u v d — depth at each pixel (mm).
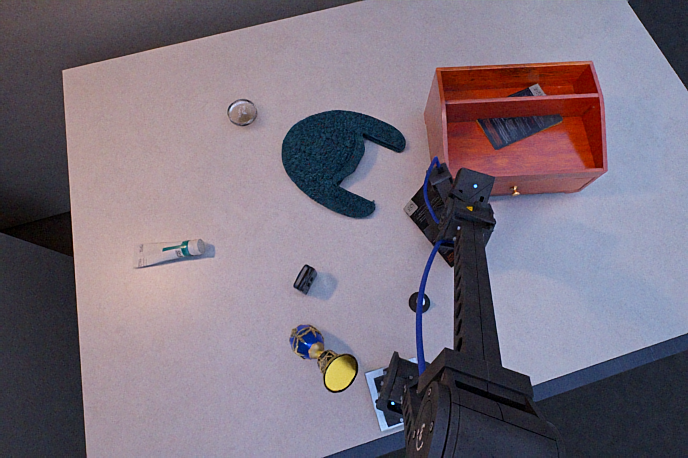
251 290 850
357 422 767
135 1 1014
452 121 872
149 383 789
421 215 870
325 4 1199
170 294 847
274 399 780
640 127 982
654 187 929
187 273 861
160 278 858
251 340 816
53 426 1308
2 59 1049
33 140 1348
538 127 864
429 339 817
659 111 997
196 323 827
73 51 1090
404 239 887
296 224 898
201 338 817
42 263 1470
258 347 812
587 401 1569
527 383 297
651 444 1521
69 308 1545
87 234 890
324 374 640
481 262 462
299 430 762
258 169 943
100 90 1016
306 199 918
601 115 812
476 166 839
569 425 1541
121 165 947
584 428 1538
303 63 1044
